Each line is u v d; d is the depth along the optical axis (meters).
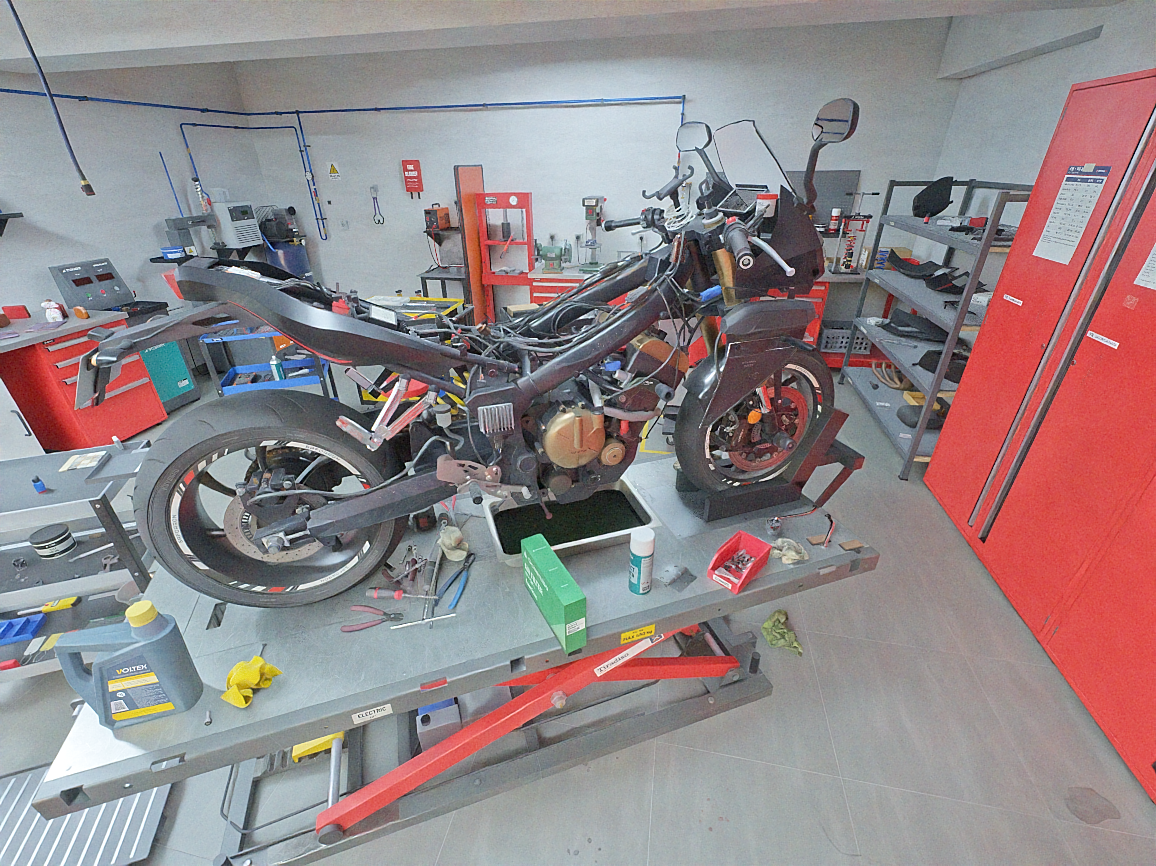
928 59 3.970
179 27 2.747
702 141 1.487
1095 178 1.972
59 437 3.514
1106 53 2.320
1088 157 2.017
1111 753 1.710
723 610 1.450
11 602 1.672
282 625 1.371
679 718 1.788
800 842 1.501
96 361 0.923
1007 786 1.626
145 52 2.914
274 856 1.446
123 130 4.119
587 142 4.717
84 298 3.747
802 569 1.529
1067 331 2.048
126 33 2.817
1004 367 2.420
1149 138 1.757
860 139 4.293
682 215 1.315
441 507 1.829
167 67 4.417
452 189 5.161
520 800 1.611
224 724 1.130
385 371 1.382
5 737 1.815
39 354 3.177
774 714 1.847
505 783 1.610
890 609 2.266
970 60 3.524
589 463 1.400
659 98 4.382
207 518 1.326
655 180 4.751
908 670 1.996
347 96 4.951
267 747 1.128
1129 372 1.753
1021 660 2.028
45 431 3.514
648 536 1.364
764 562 1.522
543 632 1.337
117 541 1.689
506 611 1.401
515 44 4.473
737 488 1.741
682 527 1.708
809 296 4.362
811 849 1.486
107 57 3.028
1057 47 2.878
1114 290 1.843
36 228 3.622
